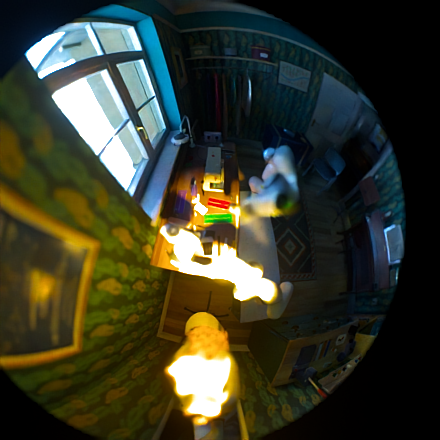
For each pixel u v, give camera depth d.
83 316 0.338
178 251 0.628
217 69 1.097
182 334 1.344
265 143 1.861
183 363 0.264
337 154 0.998
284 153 0.445
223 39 0.554
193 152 1.466
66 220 0.328
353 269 0.827
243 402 0.245
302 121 1.292
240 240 1.124
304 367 0.268
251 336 1.075
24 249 0.176
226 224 1.047
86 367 0.289
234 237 0.992
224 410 0.122
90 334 0.383
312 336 0.397
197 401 0.140
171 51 0.588
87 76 0.283
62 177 0.289
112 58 0.318
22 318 0.123
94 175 0.415
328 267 1.133
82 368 0.265
